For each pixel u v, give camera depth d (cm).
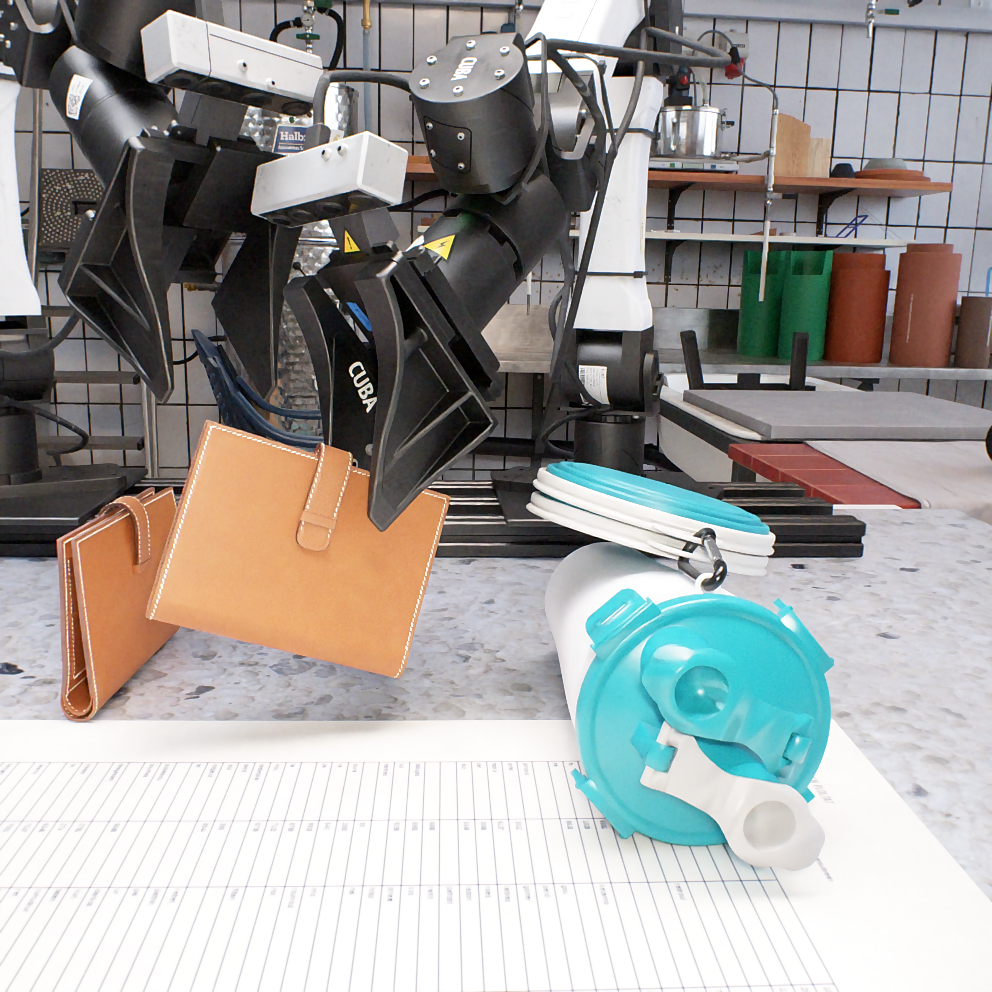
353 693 53.4
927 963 32.9
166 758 45.7
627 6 66.9
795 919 35.1
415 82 46.9
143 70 50.9
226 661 57.3
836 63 368.3
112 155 50.3
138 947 32.9
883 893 36.7
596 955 33.1
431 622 64.5
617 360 79.8
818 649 38.6
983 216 385.6
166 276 53.1
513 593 70.8
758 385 286.1
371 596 47.7
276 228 52.0
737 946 33.6
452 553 79.1
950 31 368.8
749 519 47.7
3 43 56.1
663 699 34.7
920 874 37.9
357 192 42.2
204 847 38.7
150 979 31.4
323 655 46.8
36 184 341.9
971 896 36.6
